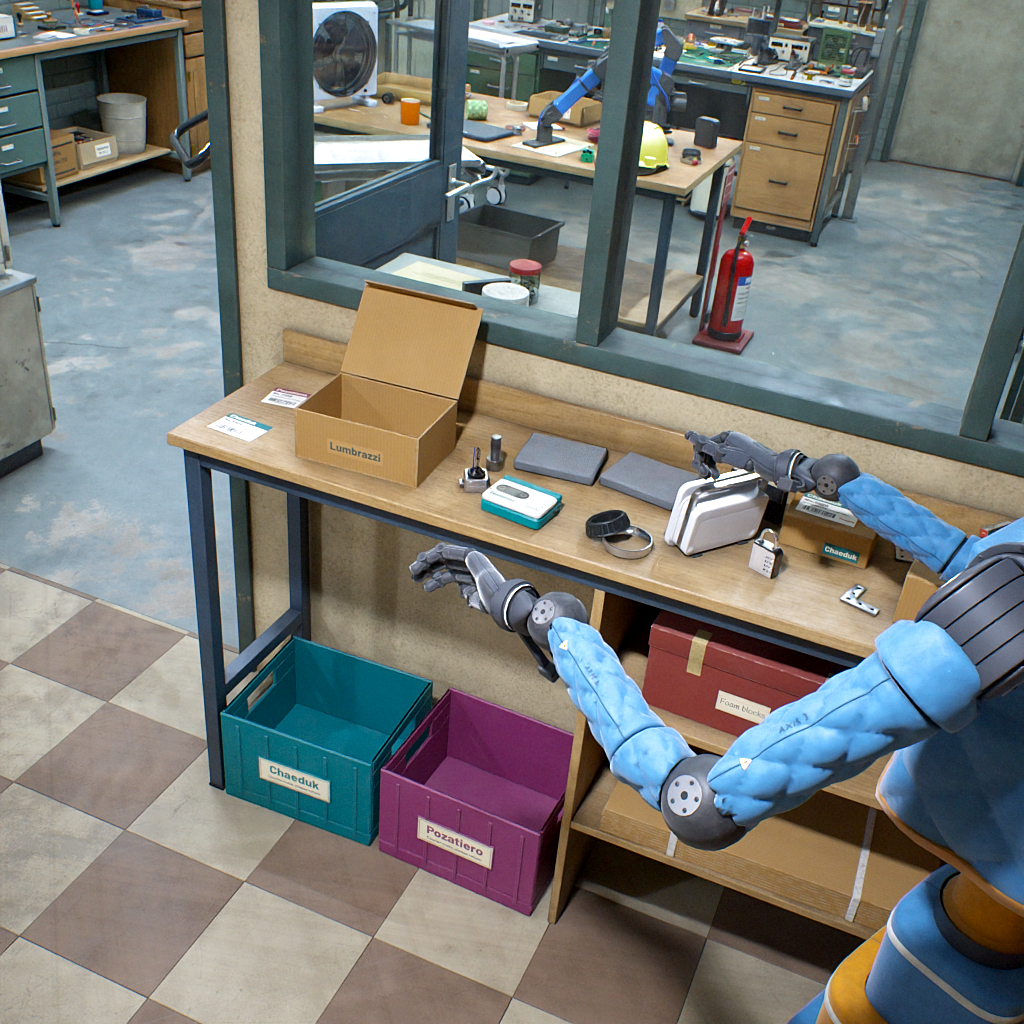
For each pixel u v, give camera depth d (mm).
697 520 1822
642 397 2119
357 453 1998
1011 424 1969
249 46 2106
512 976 2204
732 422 2071
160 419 3998
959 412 1993
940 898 1447
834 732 1039
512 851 2256
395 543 2523
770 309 5463
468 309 2094
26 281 3425
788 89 6052
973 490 1952
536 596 1405
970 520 1960
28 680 2799
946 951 1396
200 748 2652
